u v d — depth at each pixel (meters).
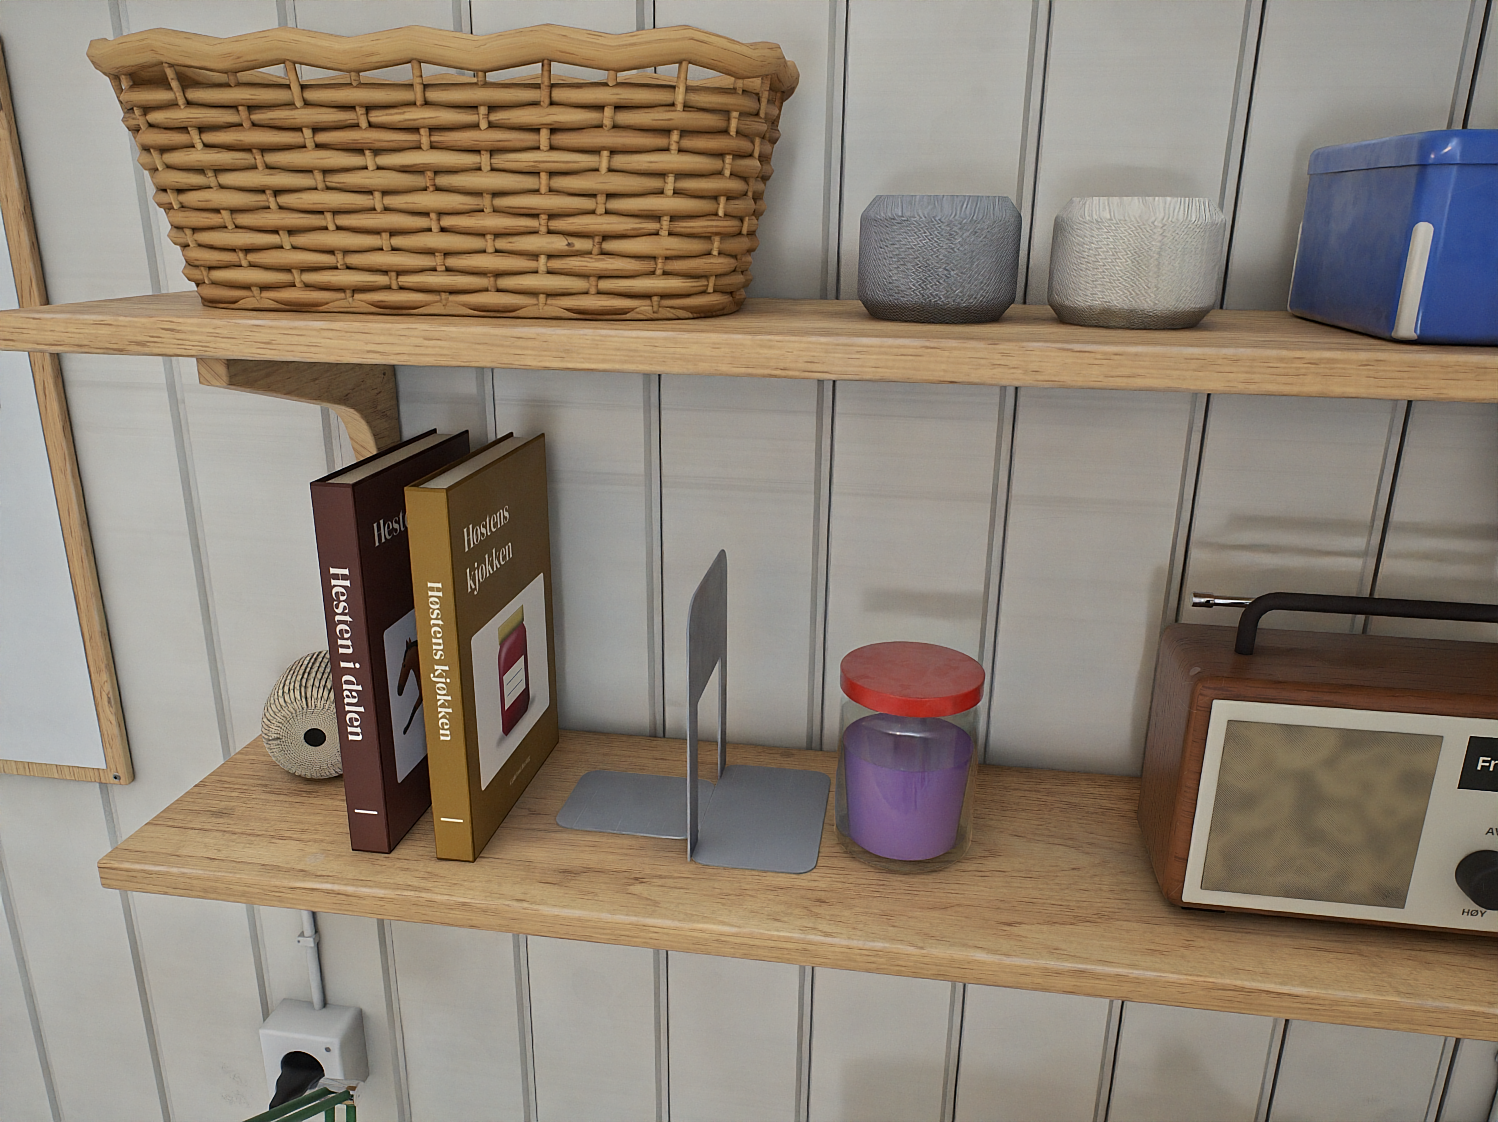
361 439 0.736
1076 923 0.606
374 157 0.528
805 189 0.685
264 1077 0.985
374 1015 0.943
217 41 0.509
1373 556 0.704
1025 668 0.758
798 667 0.784
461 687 0.620
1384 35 0.613
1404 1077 0.810
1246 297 0.665
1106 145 0.651
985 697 0.774
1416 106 0.621
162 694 0.875
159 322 0.540
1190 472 0.705
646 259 0.538
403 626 0.661
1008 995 0.840
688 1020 0.894
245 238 0.554
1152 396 0.691
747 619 0.779
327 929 0.922
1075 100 0.647
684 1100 0.920
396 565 0.647
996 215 0.541
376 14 0.692
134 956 0.966
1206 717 0.572
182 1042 0.987
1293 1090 0.828
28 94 0.742
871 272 0.564
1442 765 0.557
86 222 0.763
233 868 0.646
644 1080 0.920
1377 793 0.565
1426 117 0.622
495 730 0.675
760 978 0.870
